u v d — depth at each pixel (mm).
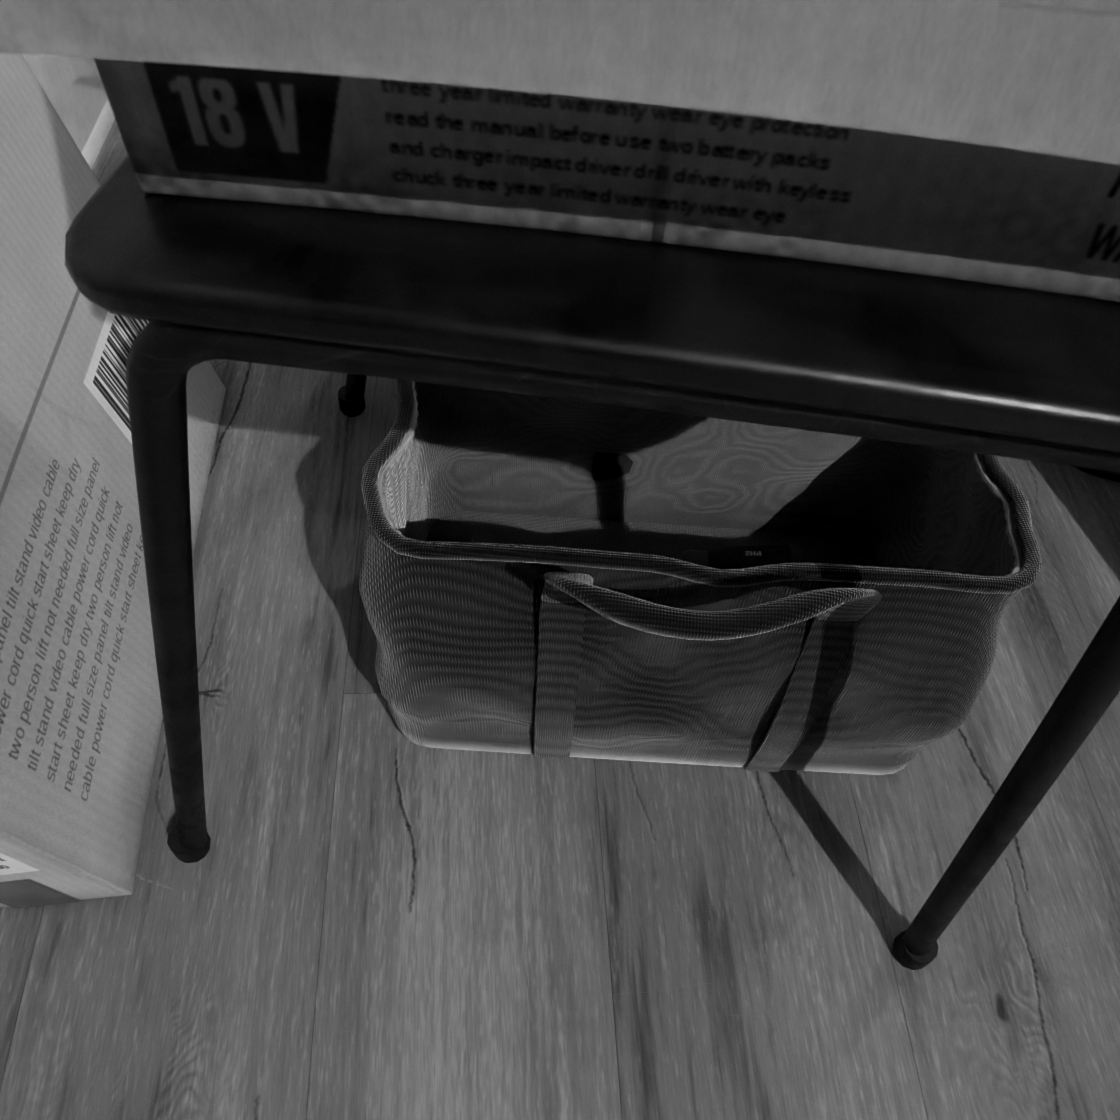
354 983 537
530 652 509
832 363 219
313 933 553
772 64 157
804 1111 505
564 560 456
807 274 240
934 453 620
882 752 588
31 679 477
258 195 246
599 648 508
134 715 574
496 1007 533
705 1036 528
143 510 308
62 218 572
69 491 540
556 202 236
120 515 594
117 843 532
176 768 468
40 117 559
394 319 224
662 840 599
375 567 479
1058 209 219
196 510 708
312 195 244
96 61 218
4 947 537
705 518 736
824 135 211
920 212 225
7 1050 503
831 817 613
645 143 219
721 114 210
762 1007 539
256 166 238
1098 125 157
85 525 552
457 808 606
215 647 671
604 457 686
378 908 564
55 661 501
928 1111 506
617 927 564
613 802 613
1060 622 718
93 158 1057
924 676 511
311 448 794
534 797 613
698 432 654
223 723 635
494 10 156
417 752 629
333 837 590
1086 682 318
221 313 229
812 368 219
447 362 242
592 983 543
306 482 771
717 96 161
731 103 161
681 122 213
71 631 521
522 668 519
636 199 233
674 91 161
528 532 734
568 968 548
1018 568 470
